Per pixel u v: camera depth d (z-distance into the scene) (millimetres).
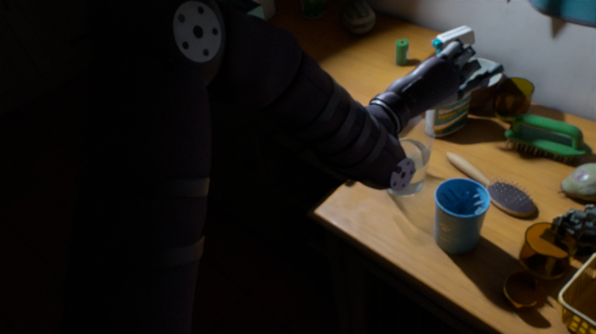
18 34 2687
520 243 984
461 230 918
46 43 2800
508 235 999
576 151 1082
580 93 1175
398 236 1026
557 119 1205
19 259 2098
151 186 345
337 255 1189
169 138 351
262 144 1468
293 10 1494
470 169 1098
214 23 366
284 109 470
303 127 497
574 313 802
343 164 575
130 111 342
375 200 1099
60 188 2360
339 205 1102
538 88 1234
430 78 711
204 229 2078
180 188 356
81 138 2602
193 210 373
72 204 2278
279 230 1763
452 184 954
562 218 911
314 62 482
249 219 1905
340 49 1320
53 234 2168
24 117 2786
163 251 352
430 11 1306
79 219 361
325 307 1763
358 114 537
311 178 1541
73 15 2838
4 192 2387
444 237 958
